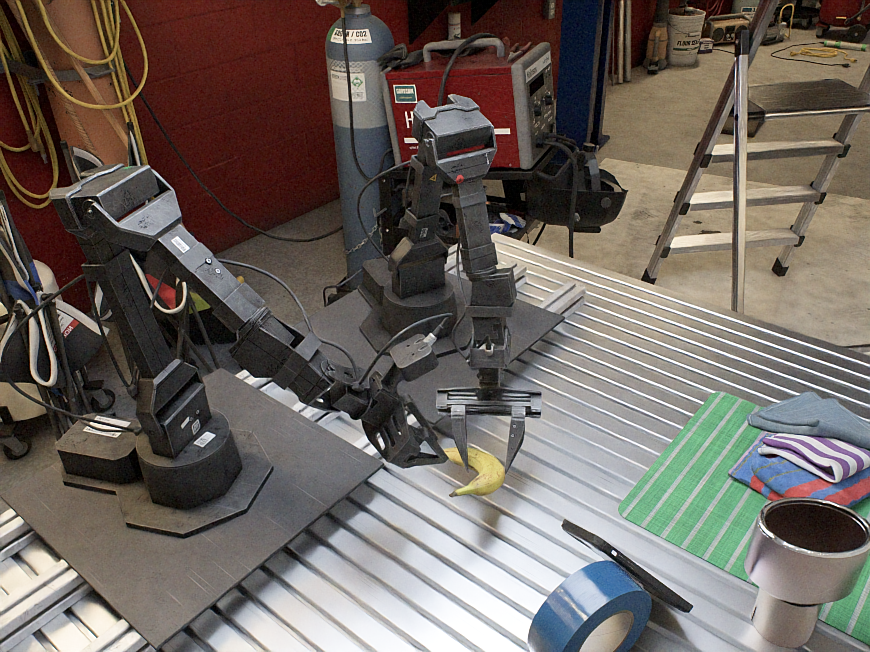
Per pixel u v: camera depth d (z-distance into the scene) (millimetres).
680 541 1026
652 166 4224
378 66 2439
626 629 854
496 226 2518
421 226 1242
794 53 6035
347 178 2652
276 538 990
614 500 1104
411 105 2378
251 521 1015
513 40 4672
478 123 1069
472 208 1096
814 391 1286
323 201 3895
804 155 2636
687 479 1121
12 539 1036
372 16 2437
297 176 3702
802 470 1085
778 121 4786
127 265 918
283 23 3339
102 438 1080
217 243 3469
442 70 2277
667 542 1027
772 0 2168
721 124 2505
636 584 831
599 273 1637
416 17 3890
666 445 1185
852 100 2379
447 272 1563
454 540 1040
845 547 854
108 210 810
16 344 1941
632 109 5053
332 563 1012
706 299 3053
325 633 925
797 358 1365
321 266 3363
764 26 2232
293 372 876
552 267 1664
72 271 2977
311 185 3793
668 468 1141
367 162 2595
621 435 1207
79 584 973
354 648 907
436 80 2301
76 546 987
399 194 2737
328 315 1437
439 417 1183
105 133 2523
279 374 881
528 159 2306
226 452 1035
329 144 3792
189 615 896
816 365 1346
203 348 2855
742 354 1379
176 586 931
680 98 5223
